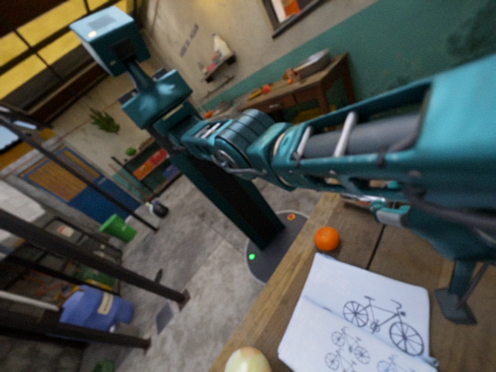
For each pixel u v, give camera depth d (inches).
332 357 8.58
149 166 148.33
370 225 13.11
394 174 3.08
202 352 39.44
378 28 44.75
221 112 108.37
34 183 114.50
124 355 50.15
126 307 61.27
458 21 35.08
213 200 31.28
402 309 8.58
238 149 8.26
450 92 2.51
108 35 12.93
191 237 79.33
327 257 12.96
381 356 7.64
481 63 2.31
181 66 120.77
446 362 6.82
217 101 126.73
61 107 116.79
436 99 2.65
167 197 141.23
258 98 72.04
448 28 36.75
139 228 125.87
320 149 5.26
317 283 11.82
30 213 99.68
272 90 69.02
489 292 7.49
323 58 50.14
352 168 3.77
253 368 8.62
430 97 2.76
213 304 47.84
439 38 38.81
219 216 79.61
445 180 2.51
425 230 5.49
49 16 59.82
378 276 10.22
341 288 10.84
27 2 50.96
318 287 11.60
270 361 10.24
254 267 39.19
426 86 3.05
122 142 145.02
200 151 15.67
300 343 9.71
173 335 46.83
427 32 39.39
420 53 42.98
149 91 16.46
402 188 3.35
